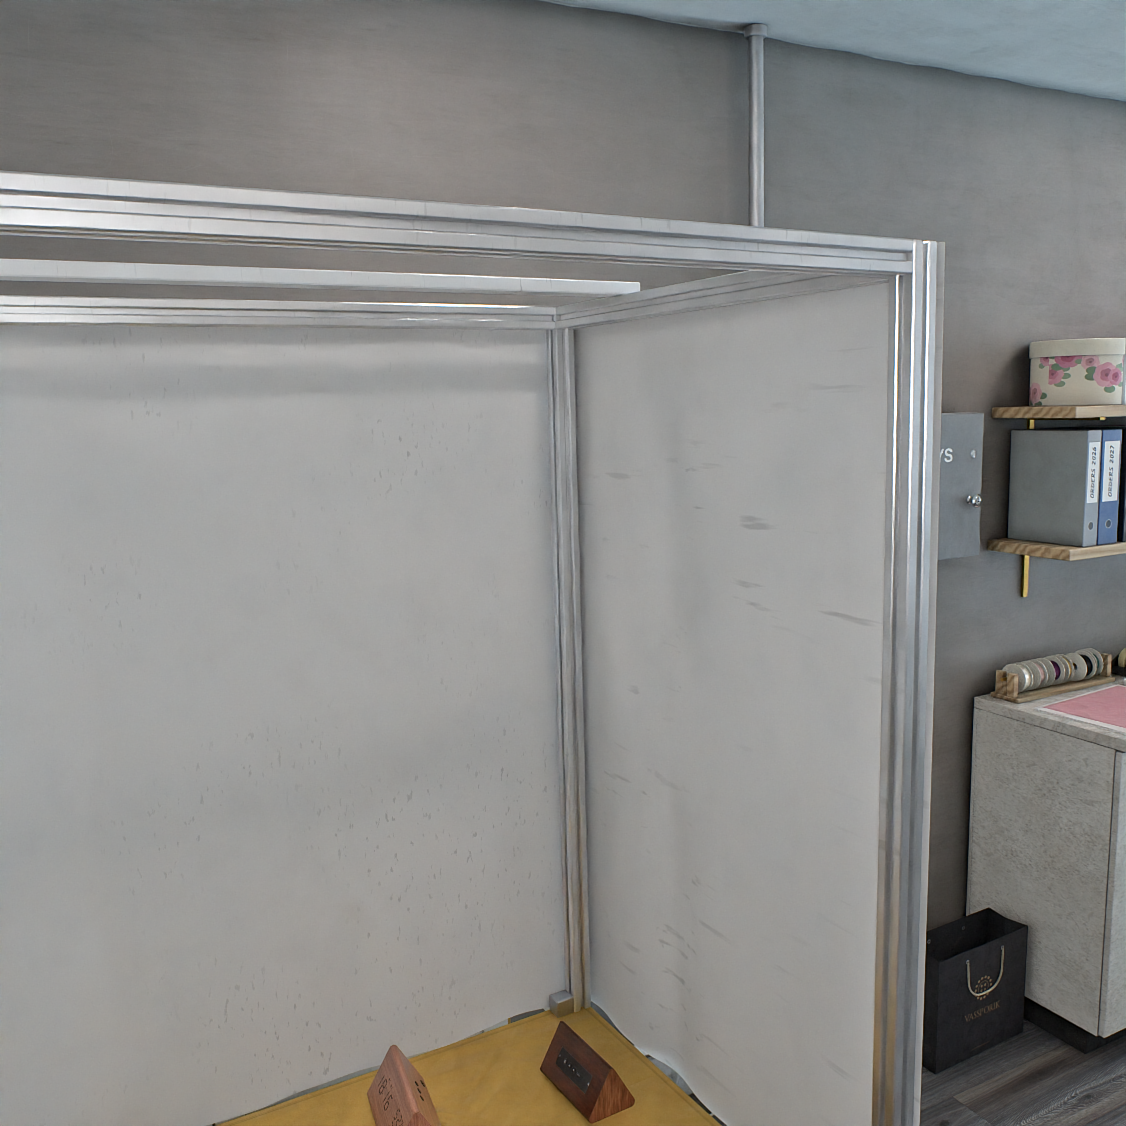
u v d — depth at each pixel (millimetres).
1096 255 2848
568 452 1501
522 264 2070
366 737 1431
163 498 1263
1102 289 2876
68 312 1159
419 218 687
